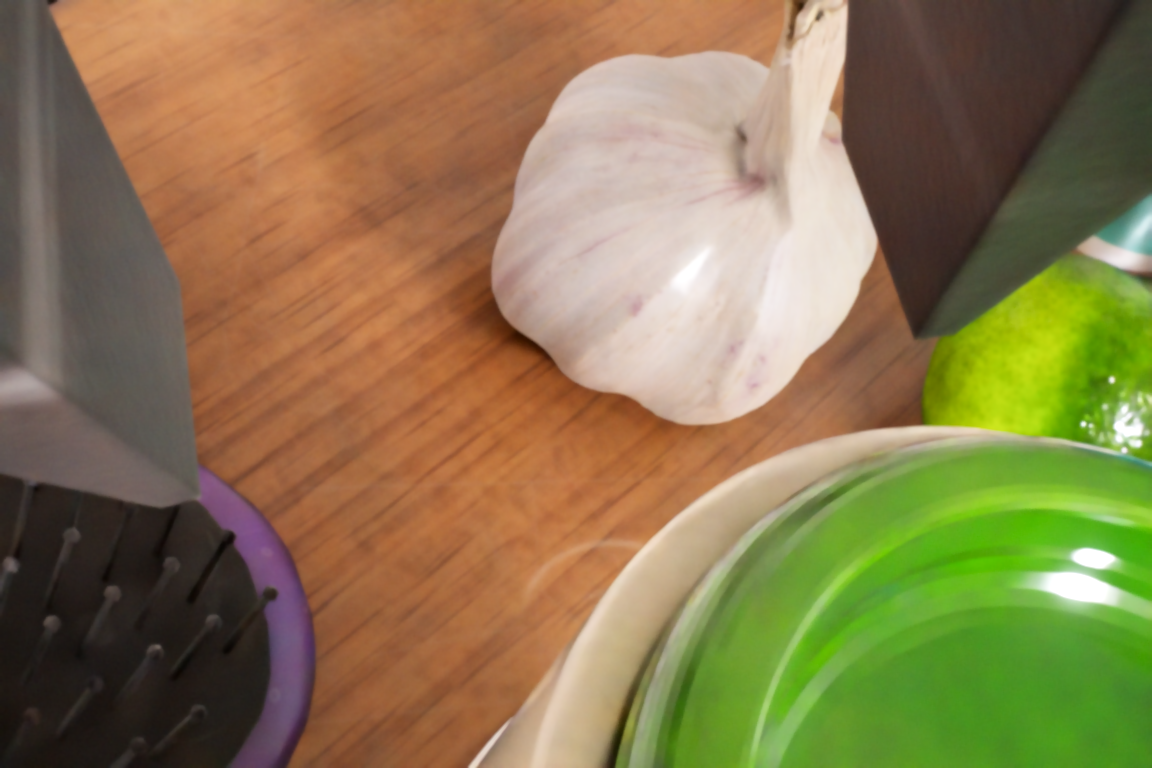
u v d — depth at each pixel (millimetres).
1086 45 53
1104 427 310
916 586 139
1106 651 145
